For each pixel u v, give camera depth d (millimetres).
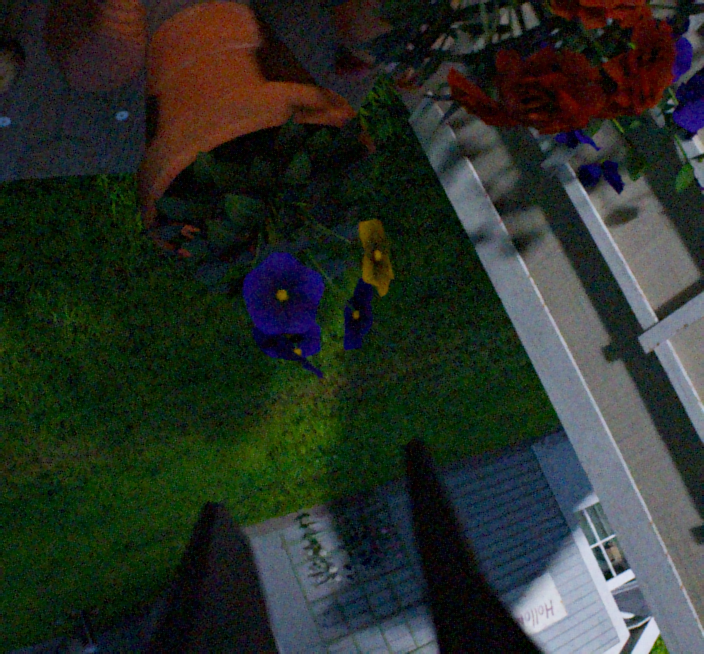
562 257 1452
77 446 3079
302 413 3888
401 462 6671
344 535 6861
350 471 6063
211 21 388
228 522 114
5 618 6206
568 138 1081
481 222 1581
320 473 5670
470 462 7991
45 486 3375
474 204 1590
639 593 11585
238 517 5955
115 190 1684
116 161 493
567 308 1462
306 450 4765
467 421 6050
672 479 1317
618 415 1399
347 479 6270
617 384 1390
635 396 1360
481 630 79
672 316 1211
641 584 1371
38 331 2097
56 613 6956
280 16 435
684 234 1225
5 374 2208
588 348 1435
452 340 3873
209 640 97
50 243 1733
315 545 6678
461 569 86
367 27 387
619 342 1373
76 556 4920
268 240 392
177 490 4385
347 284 2683
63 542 4479
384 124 1840
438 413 5373
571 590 7812
